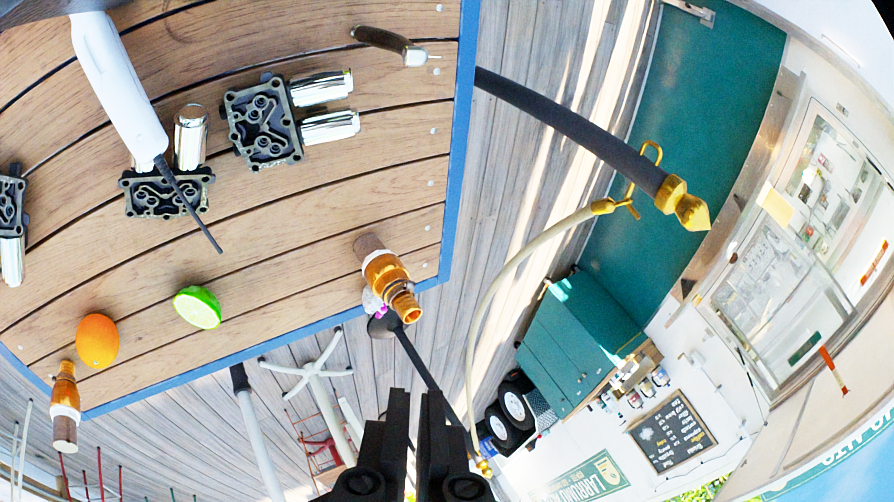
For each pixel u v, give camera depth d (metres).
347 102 0.305
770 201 0.899
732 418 1.520
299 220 0.378
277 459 2.689
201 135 0.216
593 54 1.245
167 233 0.301
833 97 0.431
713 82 1.093
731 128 1.122
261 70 0.243
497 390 4.210
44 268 0.228
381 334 1.972
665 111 1.473
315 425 2.513
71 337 0.296
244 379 1.191
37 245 0.211
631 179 0.434
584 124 0.477
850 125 0.394
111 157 0.217
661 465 2.195
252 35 0.216
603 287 2.464
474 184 1.541
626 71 1.404
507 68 1.154
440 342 2.472
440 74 0.324
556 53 1.176
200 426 1.834
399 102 0.330
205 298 0.339
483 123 1.311
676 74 1.282
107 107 0.147
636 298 2.197
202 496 2.650
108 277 0.287
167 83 0.206
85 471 1.545
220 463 2.298
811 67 0.478
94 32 0.116
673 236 1.758
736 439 1.481
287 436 2.442
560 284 2.469
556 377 2.666
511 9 0.957
